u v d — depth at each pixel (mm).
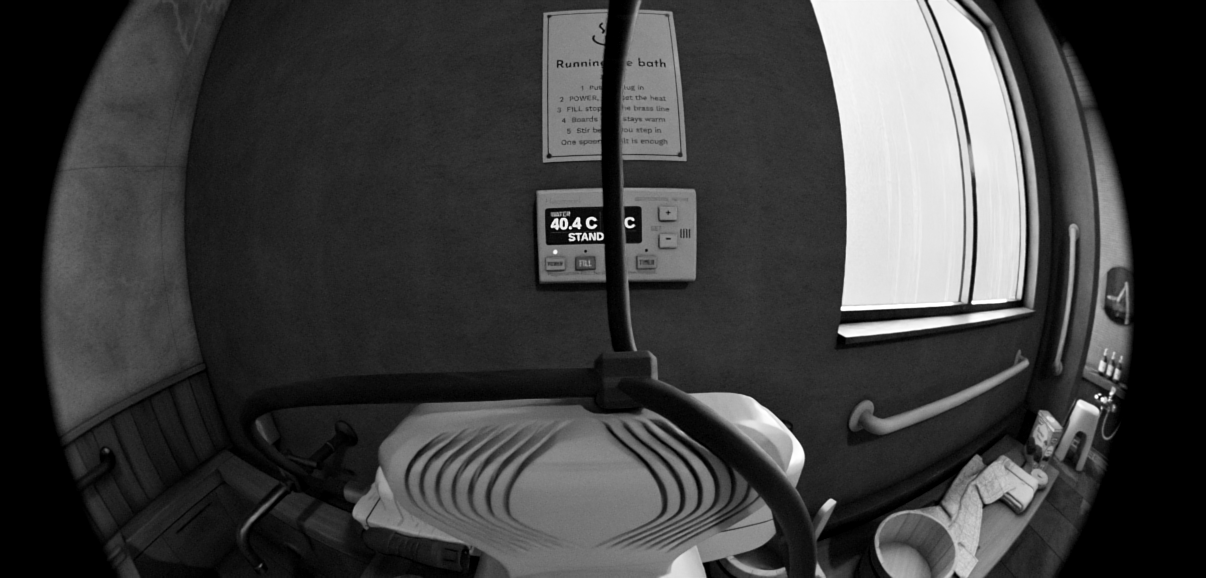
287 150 421
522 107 405
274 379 525
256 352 516
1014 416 443
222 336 520
